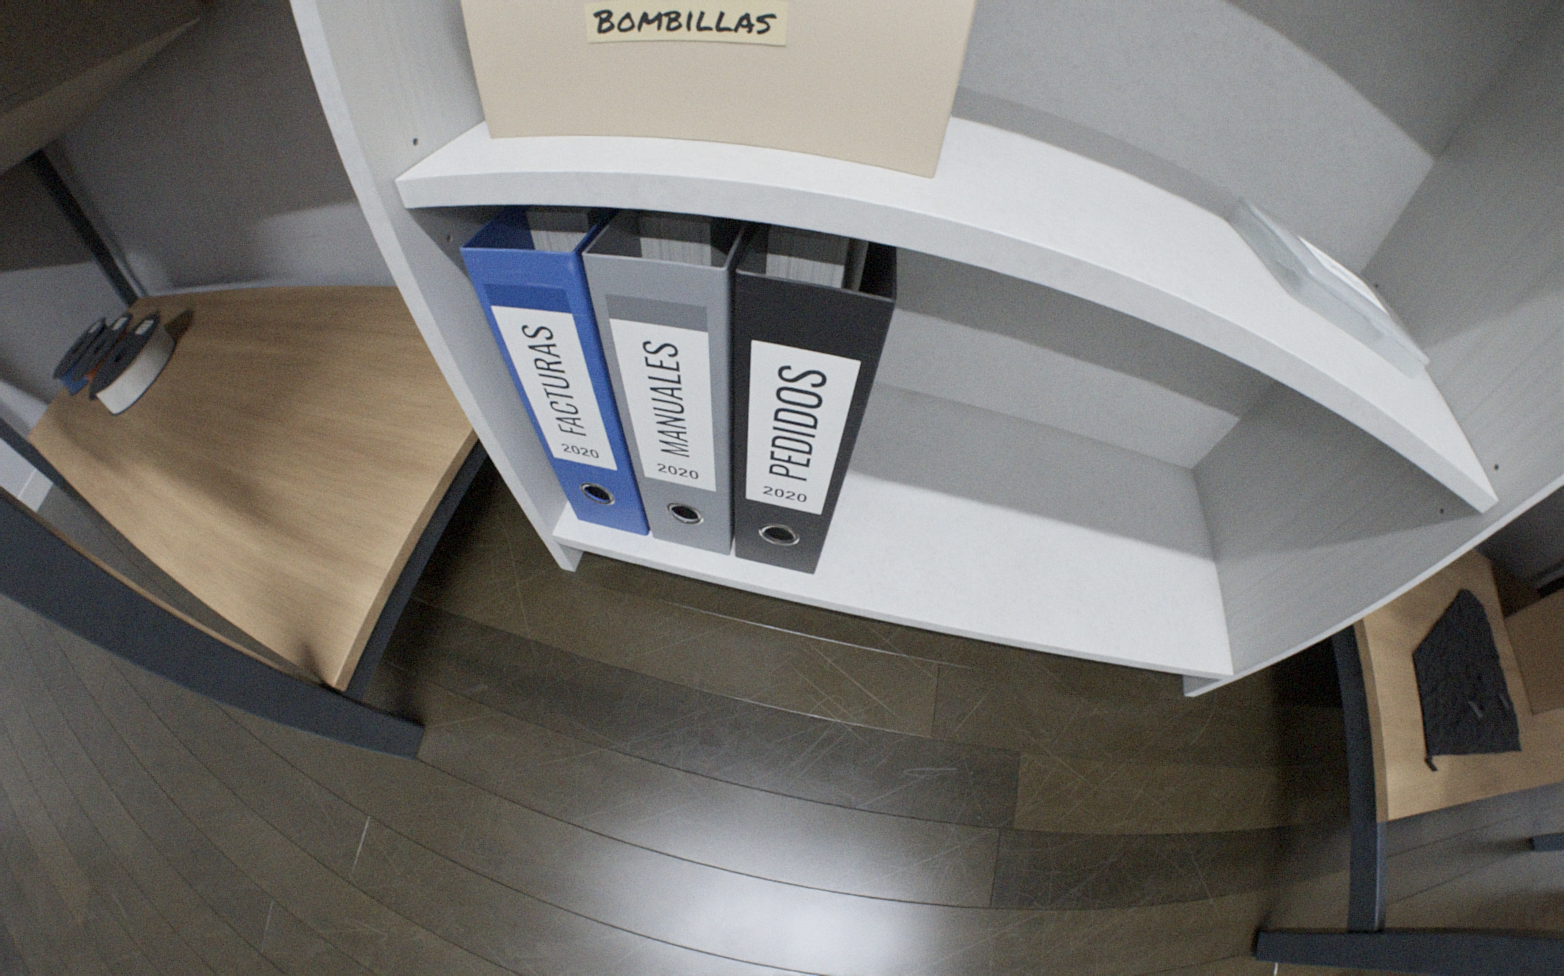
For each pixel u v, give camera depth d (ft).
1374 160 0.628
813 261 0.937
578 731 1.549
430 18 0.532
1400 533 0.785
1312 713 1.569
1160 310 0.573
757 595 1.839
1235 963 1.033
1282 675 1.681
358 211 1.733
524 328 0.943
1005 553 1.644
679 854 1.371
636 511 1.487
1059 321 1.569
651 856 1.361
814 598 1.537
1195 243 0.669
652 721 1.586
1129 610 1.544
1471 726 0.780
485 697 1.578
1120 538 1.698
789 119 0.614
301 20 0.344
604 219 0.852
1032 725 1.612
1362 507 0.949
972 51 0.957
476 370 1.040
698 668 1.689
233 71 1.014
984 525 1.698
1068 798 1.471
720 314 0.831
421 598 1.744
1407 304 0.730
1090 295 0.595
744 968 1.193
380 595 1.225
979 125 0.839
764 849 1.393
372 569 1.243
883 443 1.862
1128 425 1.841
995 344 1.729
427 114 0.644
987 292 1.565
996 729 1.606
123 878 0.825
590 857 1.343
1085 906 1.264
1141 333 1.491
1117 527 1.724
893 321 1.768
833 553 1.617
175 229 1.786
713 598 1.825
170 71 0.894
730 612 1.800
